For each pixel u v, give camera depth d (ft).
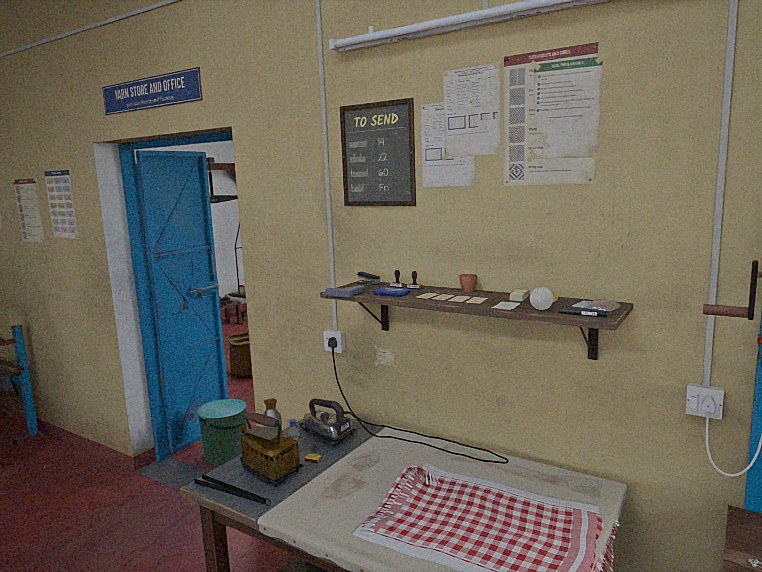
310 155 7.786
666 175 5.434
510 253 6.439
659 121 5.386
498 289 6.597
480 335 6.831
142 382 11.828
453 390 7.178
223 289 24.721
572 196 5.951
